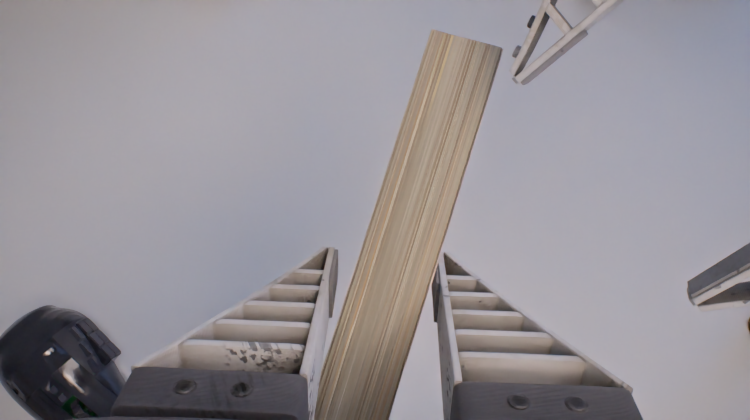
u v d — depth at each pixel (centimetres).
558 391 13.6
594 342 54.7
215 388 13.4
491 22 57.6
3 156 52.3
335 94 55.5
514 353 14.9
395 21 56.8
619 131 57.4
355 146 55.0
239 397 13.2
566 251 55.5
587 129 57.1
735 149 58.1
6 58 53.4
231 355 15.0
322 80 55.6
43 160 52.6
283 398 13.2
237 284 52.7
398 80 56.2
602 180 56.6
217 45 55.1
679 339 55.3
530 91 57.1
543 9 15.8
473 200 55.3
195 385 13.4
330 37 56.1
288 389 13.5
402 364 18.0
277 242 53.4
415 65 56.5
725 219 57.2
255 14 55.8
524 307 54.5
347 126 55.2
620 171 56.9
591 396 13.5
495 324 16.7
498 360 14.8
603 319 55.0
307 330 15.8
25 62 53.5
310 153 54.6
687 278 56.1
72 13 54.4
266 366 15.1
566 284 55.1
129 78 54.1
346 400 17.9
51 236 51.9
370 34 56.5
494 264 54.8
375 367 18.0
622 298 55.4
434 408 52.8
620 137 57.3
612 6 15.4
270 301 16.8
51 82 53.5
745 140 58.3
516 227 55.4
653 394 54.5
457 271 19.3
